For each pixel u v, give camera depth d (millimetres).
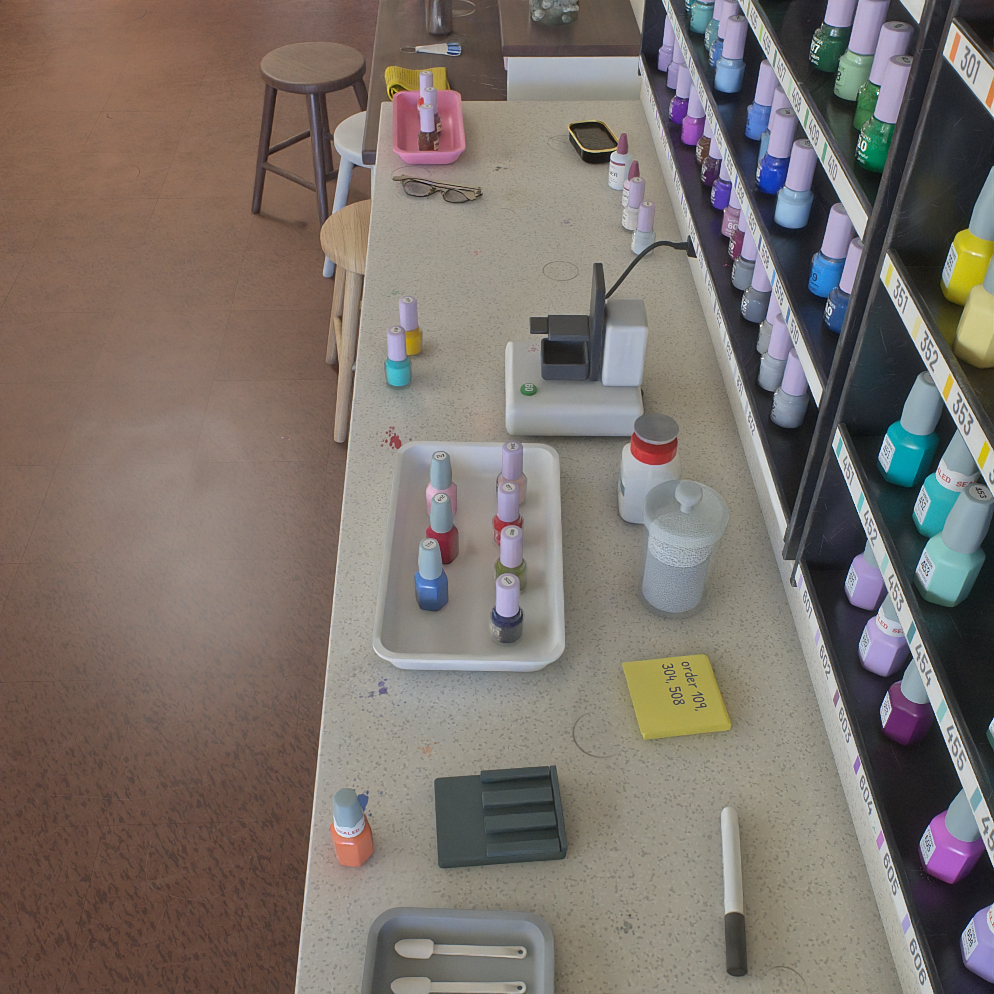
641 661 1002
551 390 1221
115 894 1792
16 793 1923
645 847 881
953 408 565
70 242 3228
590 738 954
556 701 982
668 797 914
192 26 4411
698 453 1224
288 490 2482
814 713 976
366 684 992
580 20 1998
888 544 660
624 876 863
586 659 1016
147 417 2660
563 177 1677
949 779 710
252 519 2415
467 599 1062
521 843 862
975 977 619
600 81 1960
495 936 823
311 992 796
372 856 872
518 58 1926
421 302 1431
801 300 868
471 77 2270
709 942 826
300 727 2028
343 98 3950
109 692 2079
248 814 1899
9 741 1999
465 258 1508
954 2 557
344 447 2590
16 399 2703
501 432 1246
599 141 1723
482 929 824
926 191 626
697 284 1452
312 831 888
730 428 1256
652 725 952
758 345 1030
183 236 3260
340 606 1058
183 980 1694
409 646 1020
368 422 1256
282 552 2345
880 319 685
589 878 861
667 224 1580
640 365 1204
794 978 807
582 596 1071
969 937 615
